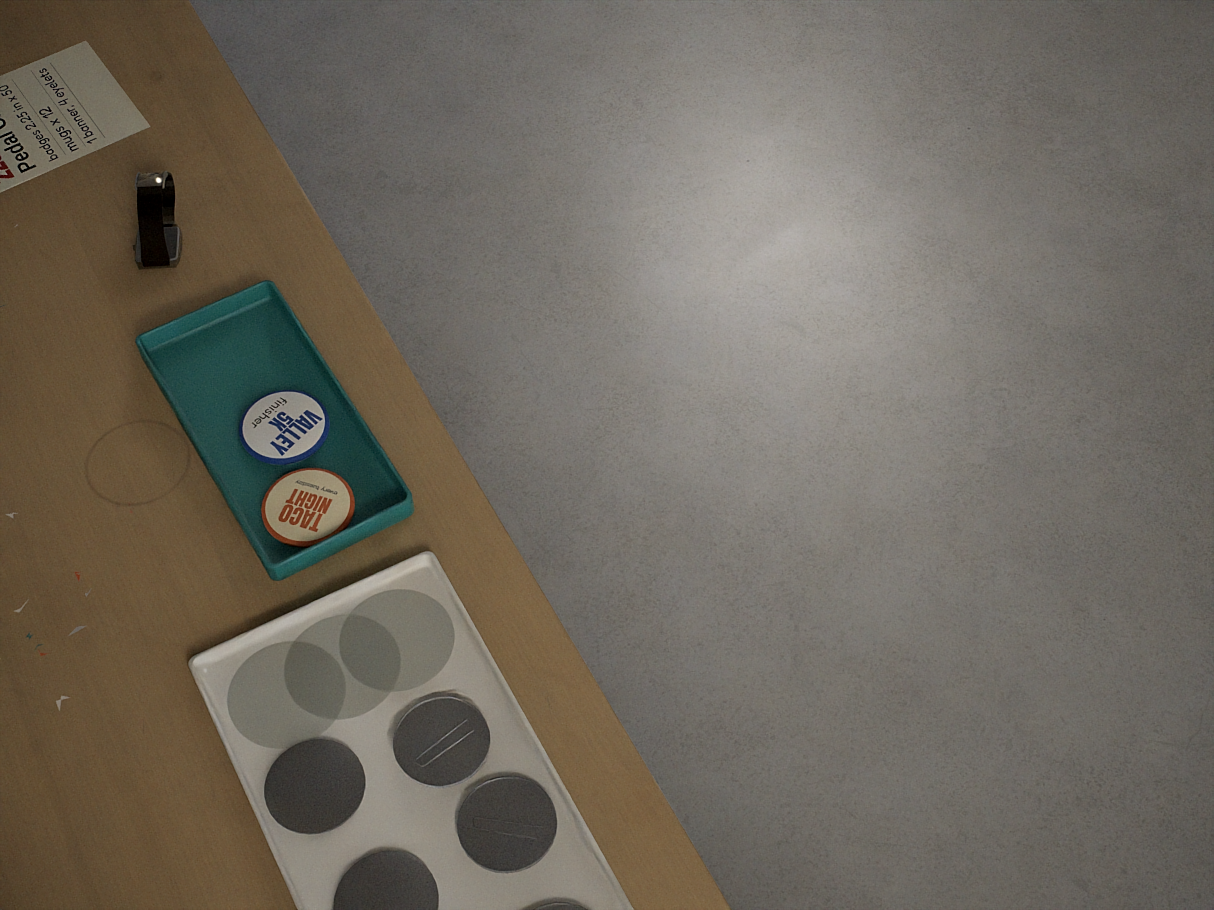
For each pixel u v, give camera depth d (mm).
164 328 1109
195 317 1117
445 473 1070
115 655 998
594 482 2128
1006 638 2011
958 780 1913
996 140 2455
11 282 1152
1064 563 2068
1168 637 2014
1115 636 2014
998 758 1928
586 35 2570
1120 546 2082
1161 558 2073
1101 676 1985
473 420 2179
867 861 1860
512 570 1031
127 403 1098
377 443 1058
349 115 2475
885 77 2524
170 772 958
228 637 1005
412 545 1041
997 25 2586
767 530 2091
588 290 2299
